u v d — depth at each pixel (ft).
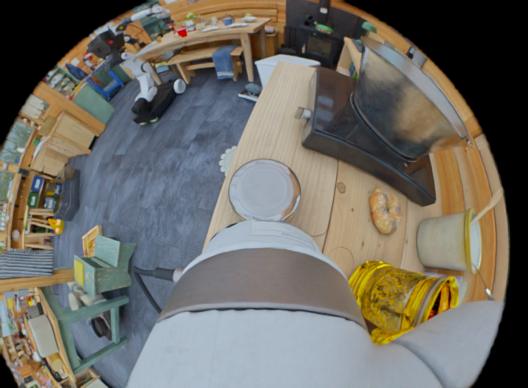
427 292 0.298
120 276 3.709
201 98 4.078
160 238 4.127
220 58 2.745
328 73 0.633
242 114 3.911
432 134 0.251
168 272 0.280
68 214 4.387
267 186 0.729
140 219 4.217
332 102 0.642
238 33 1.678
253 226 0.277
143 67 2.199
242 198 0.741
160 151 4.186
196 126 4.064
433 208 0.733
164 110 4.077
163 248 4.114
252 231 0.262
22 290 1.003
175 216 4.081
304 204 0.876
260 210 0.732
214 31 1.535
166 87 3.642
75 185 4.506
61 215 4.008
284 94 0.883
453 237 0.393
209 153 3.999
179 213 4.068
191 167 4.050
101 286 2.990
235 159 0.919
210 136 4.006
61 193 3.609
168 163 4.137
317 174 0.866
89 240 4.468
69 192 4.099
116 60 1.172
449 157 0.472
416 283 0.379
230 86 3.970
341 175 0.848
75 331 4.894
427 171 0.557
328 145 0.729
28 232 3.351
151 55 2.173
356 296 0.717
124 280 3.895
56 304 1.891
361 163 0.739
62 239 4.952
